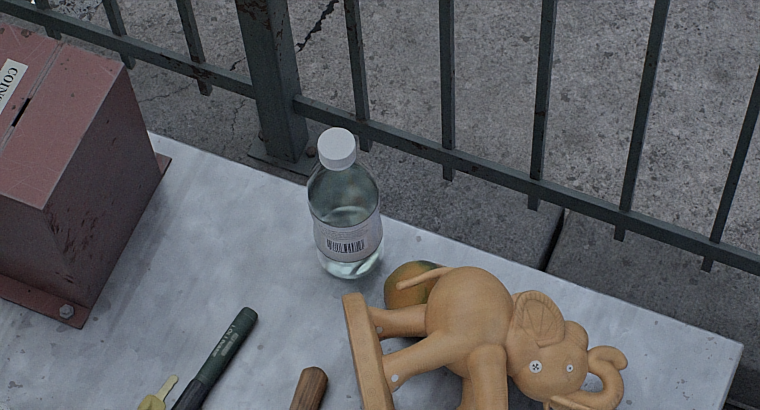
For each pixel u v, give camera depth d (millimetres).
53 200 1474
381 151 2463
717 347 1608
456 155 2272
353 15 2073
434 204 2420
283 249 1675
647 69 1911
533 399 1544
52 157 1482
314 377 1585
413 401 1598
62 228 1515
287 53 2230
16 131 1496
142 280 1667
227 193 1706
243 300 1652
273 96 2293
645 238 2382
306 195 1701
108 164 1568
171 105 2513
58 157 1482
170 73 2539
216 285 1661
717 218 2140
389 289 1610
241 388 1611
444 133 2242
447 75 2107
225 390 1611
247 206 1699
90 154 1519
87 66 1523
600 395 1542
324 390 1607
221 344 1613
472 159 2268
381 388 1489
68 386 1619
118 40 2381
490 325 1511
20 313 1656
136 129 1605
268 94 2294
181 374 1620
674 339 1614
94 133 1511
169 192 1710
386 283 1620
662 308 2332
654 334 1617
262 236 1683
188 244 1682
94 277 1631
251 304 1650
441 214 2412
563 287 1644
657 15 1812
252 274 1665
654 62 1893
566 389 1528
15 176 1475
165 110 2510
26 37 1540
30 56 1531
